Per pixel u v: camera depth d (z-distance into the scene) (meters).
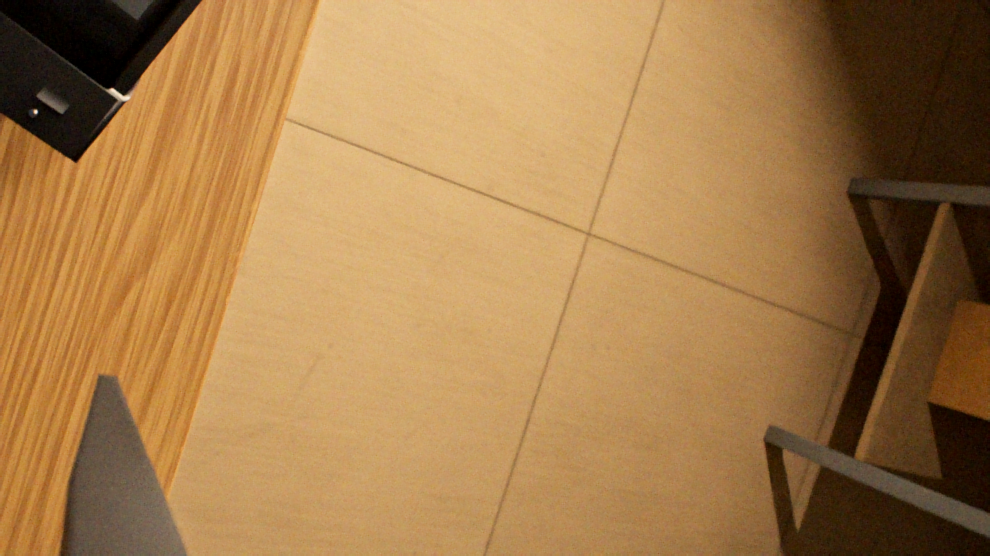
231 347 1.072
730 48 1.414
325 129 1.078
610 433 1.450
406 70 1.119
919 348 1.509
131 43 0.207
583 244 1.335
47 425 0.245
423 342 1.218
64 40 0.200
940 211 1.476
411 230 1.171
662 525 1.569
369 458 1.211
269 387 1.110
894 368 1.480
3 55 0.196
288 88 0.261
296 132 1.060
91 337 0.246
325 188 1.094
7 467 0.242
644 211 1.388
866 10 1.574
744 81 1.446
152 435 0.261
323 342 1.137
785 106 1.512
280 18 0.256
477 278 1.244
